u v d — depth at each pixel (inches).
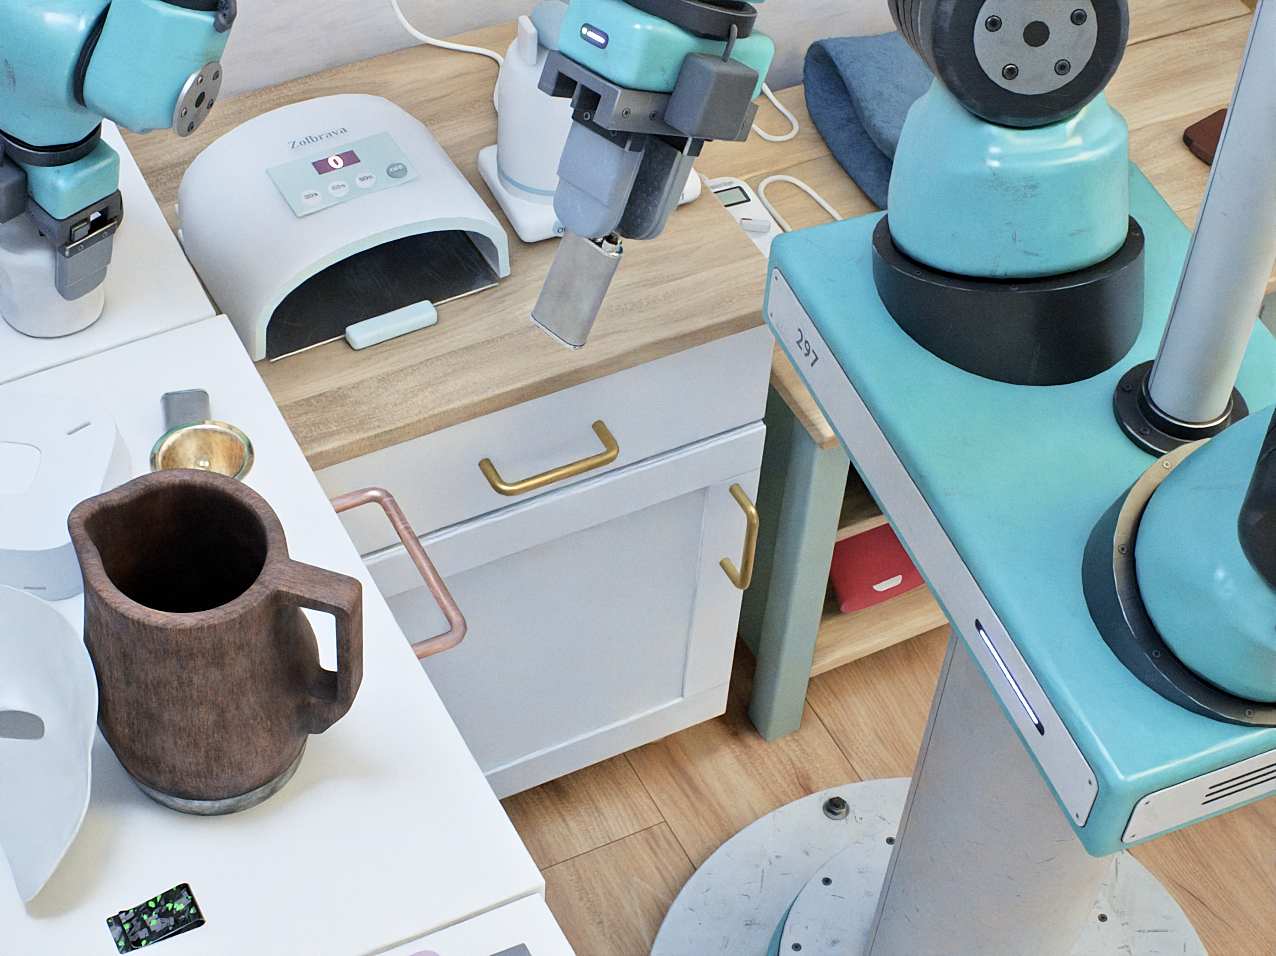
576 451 69.46
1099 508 53.23
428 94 73.99
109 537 46.68
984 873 65.11
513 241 69.33
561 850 84.40
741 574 75.68
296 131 66.73
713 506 74.60
